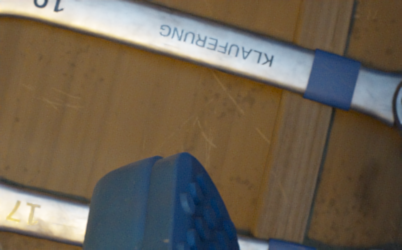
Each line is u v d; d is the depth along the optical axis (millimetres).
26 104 384
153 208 107
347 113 390
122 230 106
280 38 390
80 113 385
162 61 387
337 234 389
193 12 388
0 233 382
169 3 388
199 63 372
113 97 386
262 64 370
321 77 369
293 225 374
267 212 374
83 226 371
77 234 371
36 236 372
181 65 388
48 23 375
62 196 384
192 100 387
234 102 388
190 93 388
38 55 385
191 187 113
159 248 101
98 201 113
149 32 373
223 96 388
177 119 387
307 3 377
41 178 384
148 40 372
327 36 377
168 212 105
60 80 385
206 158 387
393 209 390
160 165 113
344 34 377
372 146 391
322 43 377
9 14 376
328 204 389
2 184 374
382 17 392
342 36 377
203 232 110
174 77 387
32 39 385
